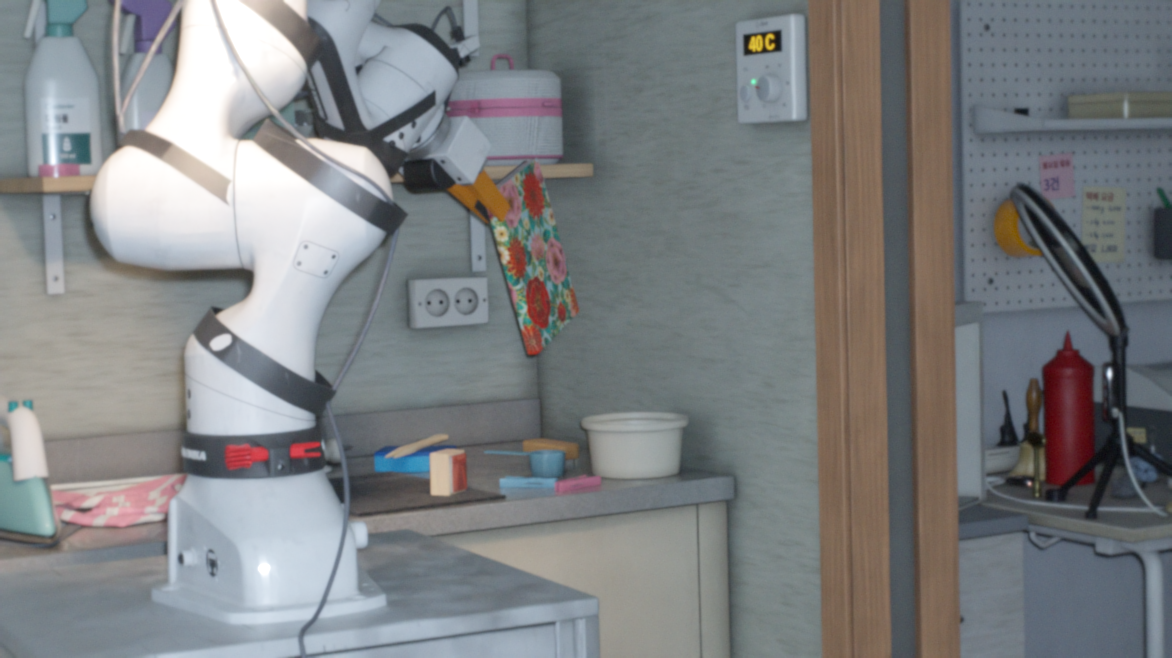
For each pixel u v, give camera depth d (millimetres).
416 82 2298
